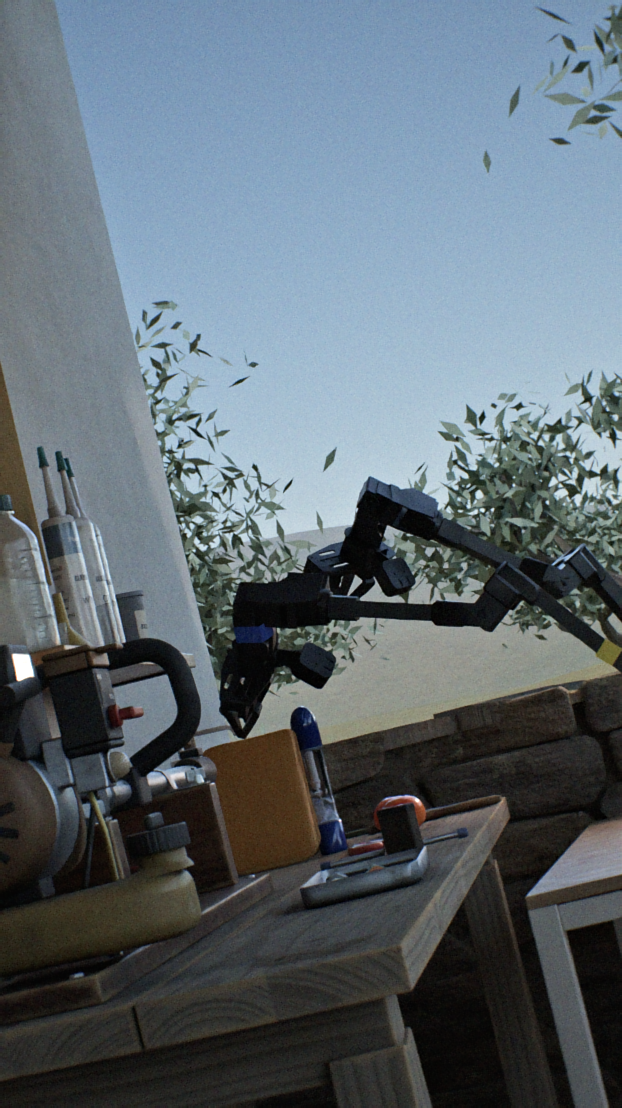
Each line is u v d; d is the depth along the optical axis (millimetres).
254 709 2742
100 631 3052
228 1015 1475
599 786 3440
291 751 2913
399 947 1463
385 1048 1574
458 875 2086
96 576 3117
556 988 2382
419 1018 3463
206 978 1552
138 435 4416
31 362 3582
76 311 4085
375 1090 1567
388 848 2246
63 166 4328
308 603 2657
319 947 1583
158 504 4445
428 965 3466
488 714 3467
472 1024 3461
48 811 1632
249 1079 1594
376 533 3053
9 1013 1549
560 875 2557
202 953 1783
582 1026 2374
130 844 1608
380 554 3060
